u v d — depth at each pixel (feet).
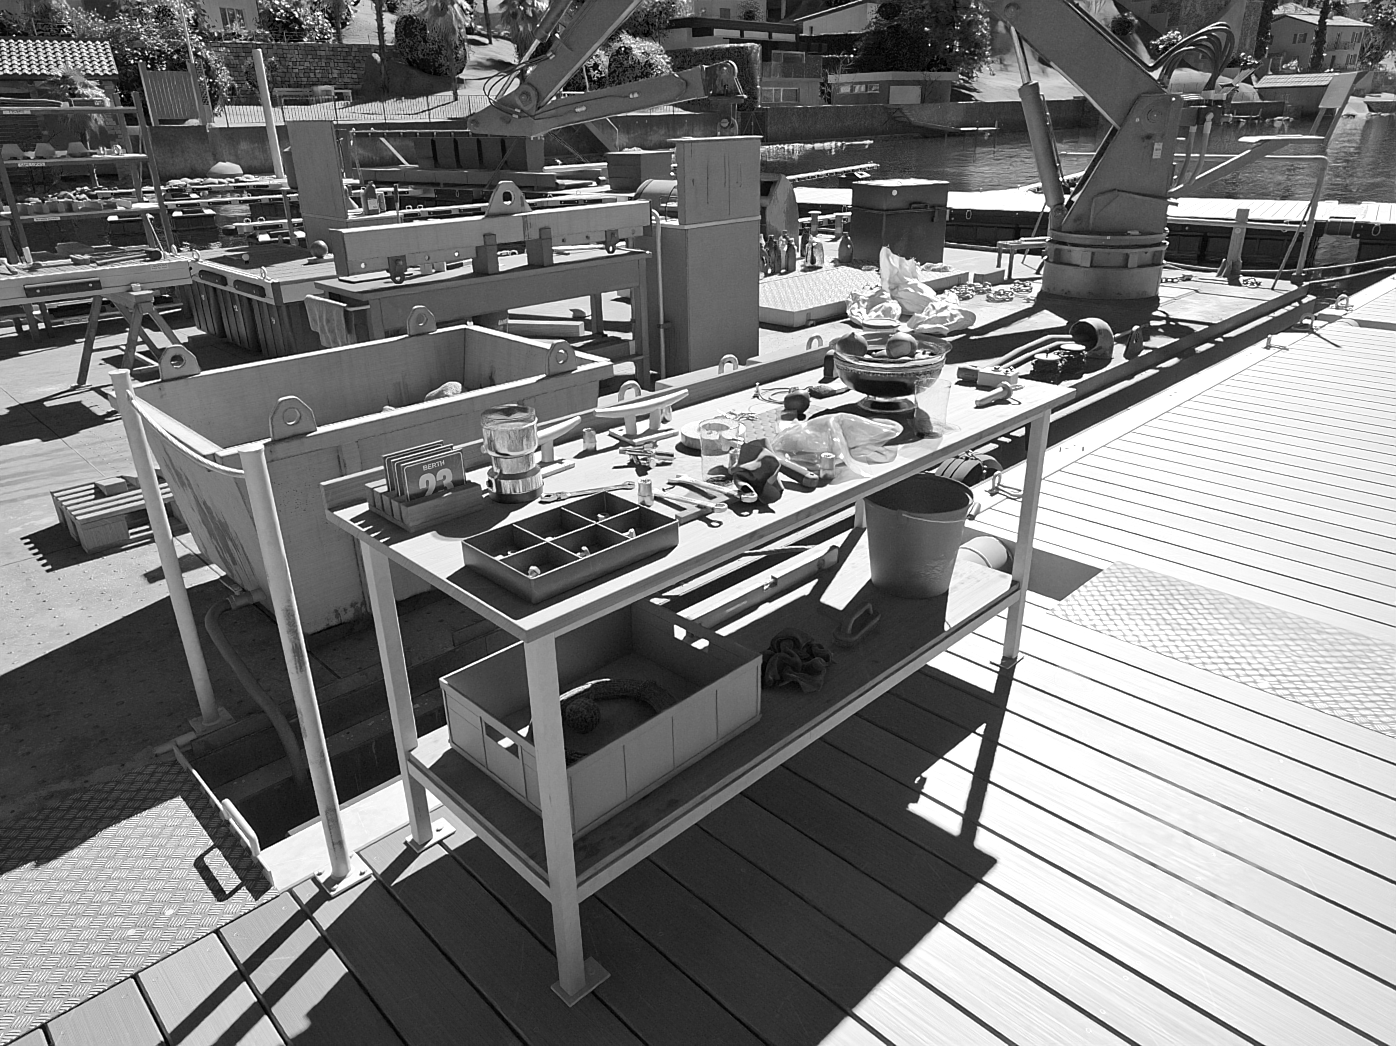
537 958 5.885
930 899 6.264
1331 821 6.875
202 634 9.676
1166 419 15.630
